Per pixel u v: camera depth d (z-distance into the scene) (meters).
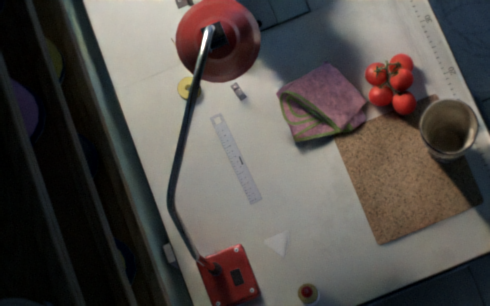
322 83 1.837
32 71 0.928
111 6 1.954
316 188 1.835
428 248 1.790
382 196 1.815
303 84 1.834
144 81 1.914
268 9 1.913
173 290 1.800
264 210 1.837
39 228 0.695
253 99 1.883
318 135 1.839
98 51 2.065
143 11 1.945
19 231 0.708
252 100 1.883
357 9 1.898
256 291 1.776
